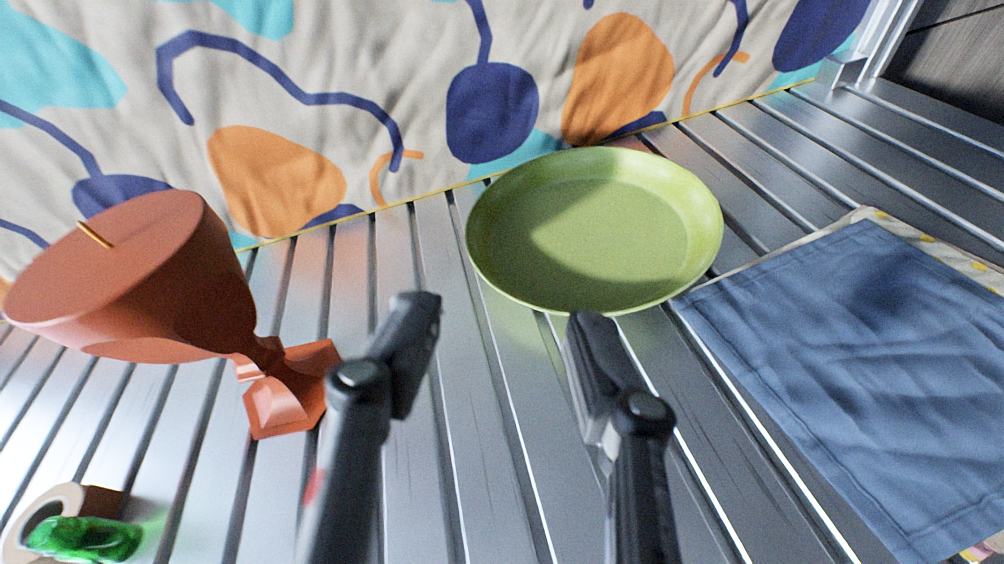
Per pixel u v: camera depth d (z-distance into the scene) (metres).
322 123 0.348
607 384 0.081
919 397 0.210
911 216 0.293
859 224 0.291
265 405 0.283
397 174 0.401
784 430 0.214
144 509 0.253
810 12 0.378
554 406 0.248
